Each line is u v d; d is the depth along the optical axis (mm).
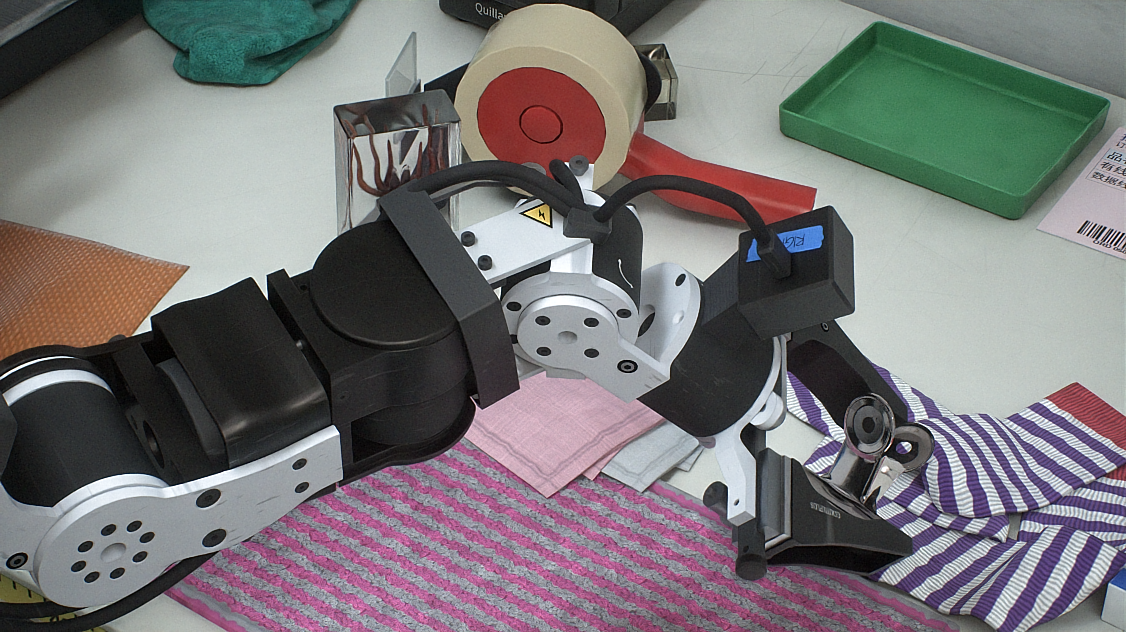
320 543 1229
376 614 1191
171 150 1506
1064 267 1437
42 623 934
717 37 1627
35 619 1225
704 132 1538
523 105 1419
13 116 1531
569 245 979
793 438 1310
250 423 924
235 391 931
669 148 1447
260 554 1222
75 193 1468
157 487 919
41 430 924
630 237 1009
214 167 1493
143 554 934
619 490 1266
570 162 1019
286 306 955
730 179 1439
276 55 1586
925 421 1271
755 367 1037
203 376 937
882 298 1408
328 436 943
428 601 1199
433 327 945
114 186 1475
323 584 1206
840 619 1197
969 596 1203
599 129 1417
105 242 1430
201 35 1559
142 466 925
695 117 1551
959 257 1442
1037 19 1598
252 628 1182
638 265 1010
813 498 1048
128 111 1539
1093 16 1574
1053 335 1386
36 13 1518
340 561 1219
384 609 1194
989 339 1381
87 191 1470
